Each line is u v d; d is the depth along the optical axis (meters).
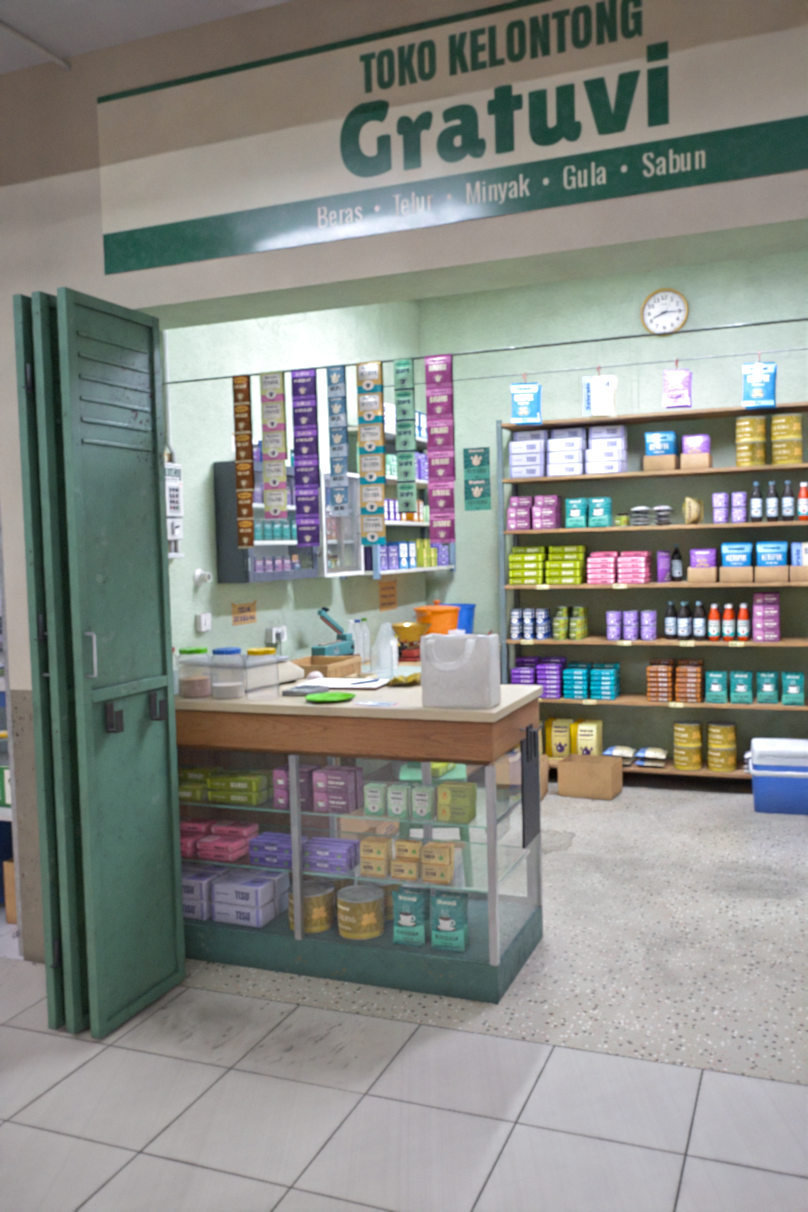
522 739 3.176
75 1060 2.800
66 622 2.908
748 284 5.605
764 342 5.594
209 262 3.058
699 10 2.501
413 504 3.139
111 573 2.961
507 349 3.000
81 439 2.841
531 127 2.672
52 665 2.865
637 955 3.408
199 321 3.365
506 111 2.693
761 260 5.573
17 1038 2.939
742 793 5.534
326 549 4.723
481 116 2.719
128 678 3.033
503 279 2.935
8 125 3.300
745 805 5.284
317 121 2.895
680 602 5.849
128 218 3.149
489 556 6.253
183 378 3.944
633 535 5.923
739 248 2.685
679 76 2.528
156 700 3.137
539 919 3.541
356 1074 2.686
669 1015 2.972
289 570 4.418
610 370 5.911
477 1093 2.577
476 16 2.707
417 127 2.787
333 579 5.180
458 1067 2.708
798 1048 2.760
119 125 3.139
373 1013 3.035
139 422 3.087
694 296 5.714
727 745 5.509
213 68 3.011
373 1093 2.590
